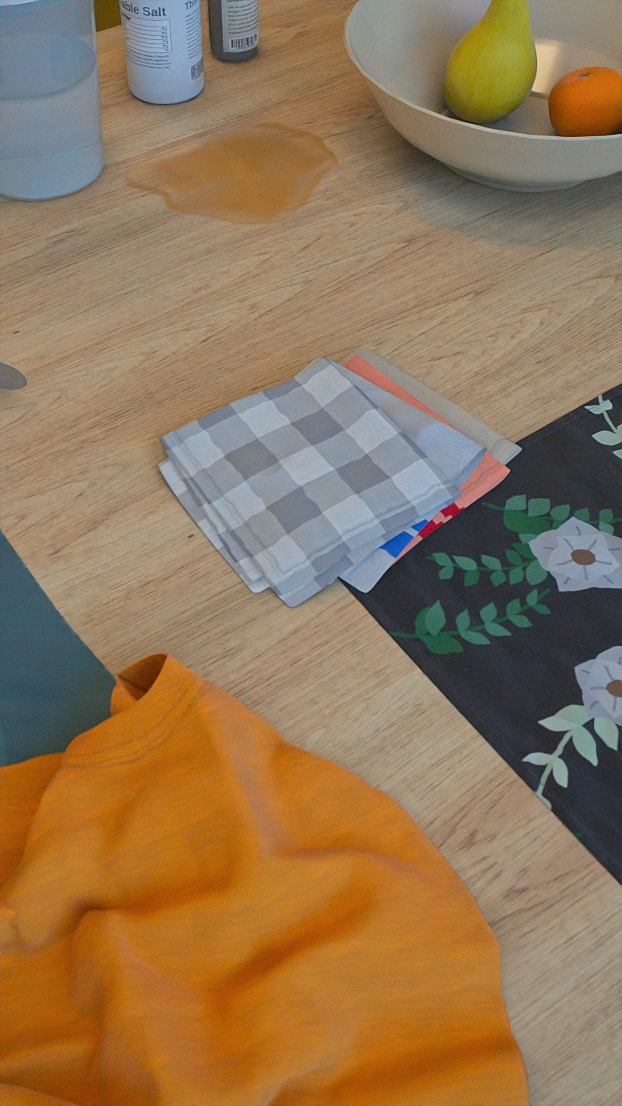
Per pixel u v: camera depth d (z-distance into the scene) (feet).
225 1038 1.387
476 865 1.617
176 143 2.839
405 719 1.772
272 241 2.574
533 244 2.583
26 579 1.936
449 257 2.546
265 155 2.804
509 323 2.399
